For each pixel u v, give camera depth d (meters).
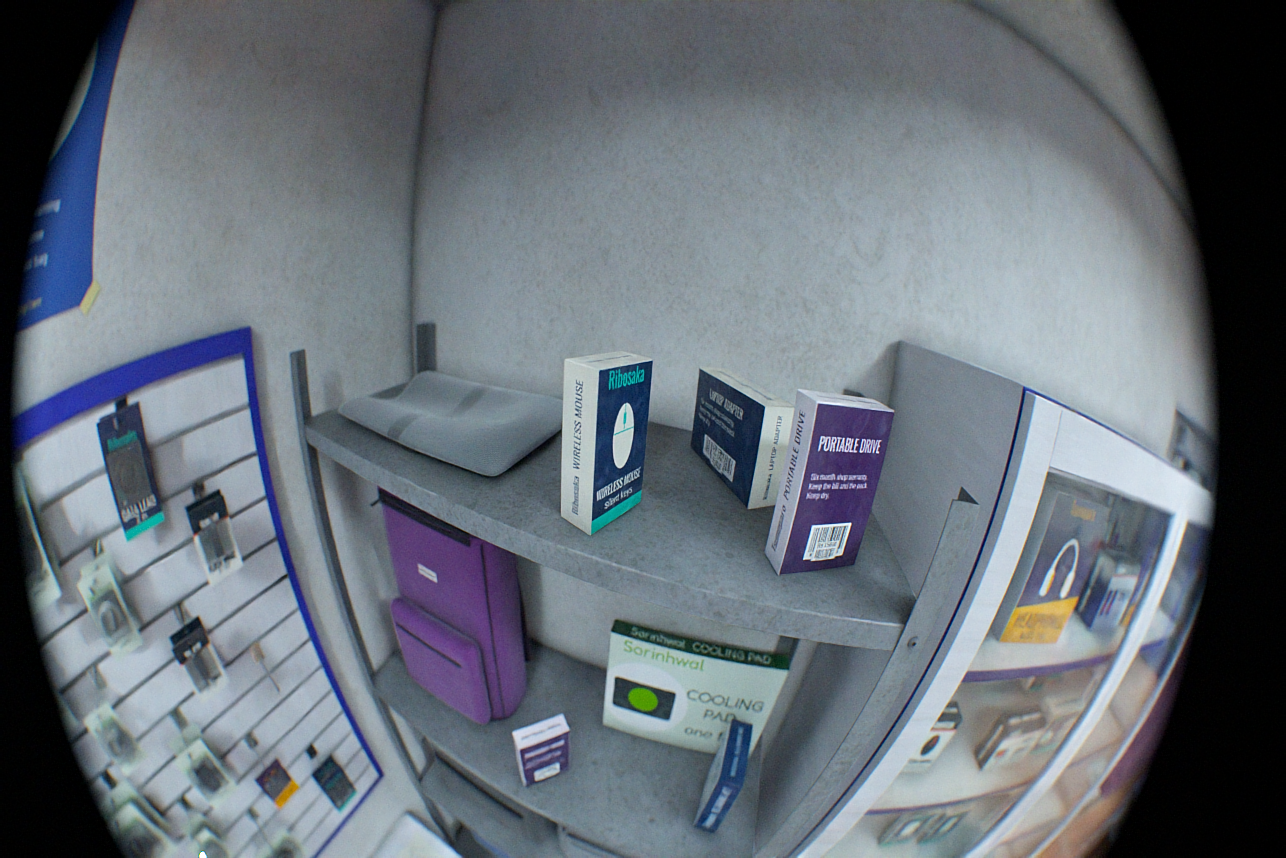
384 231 0.697
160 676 0.192
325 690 0.591
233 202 0.332
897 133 0.414
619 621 0.676
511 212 0.688
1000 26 0.225
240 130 0.299
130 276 0.166
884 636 0.253
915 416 0.423
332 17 0.375
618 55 0.544
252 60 0.262
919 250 0.451
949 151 0.379
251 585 0.432
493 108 0.646
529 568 0.881
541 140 0.632
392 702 0.663
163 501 0.257
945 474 0.325
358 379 0.704
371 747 0.735
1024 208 0.327
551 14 0.555
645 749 0.680
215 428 0.362
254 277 0.413
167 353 0.254
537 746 0.551
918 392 0.419
